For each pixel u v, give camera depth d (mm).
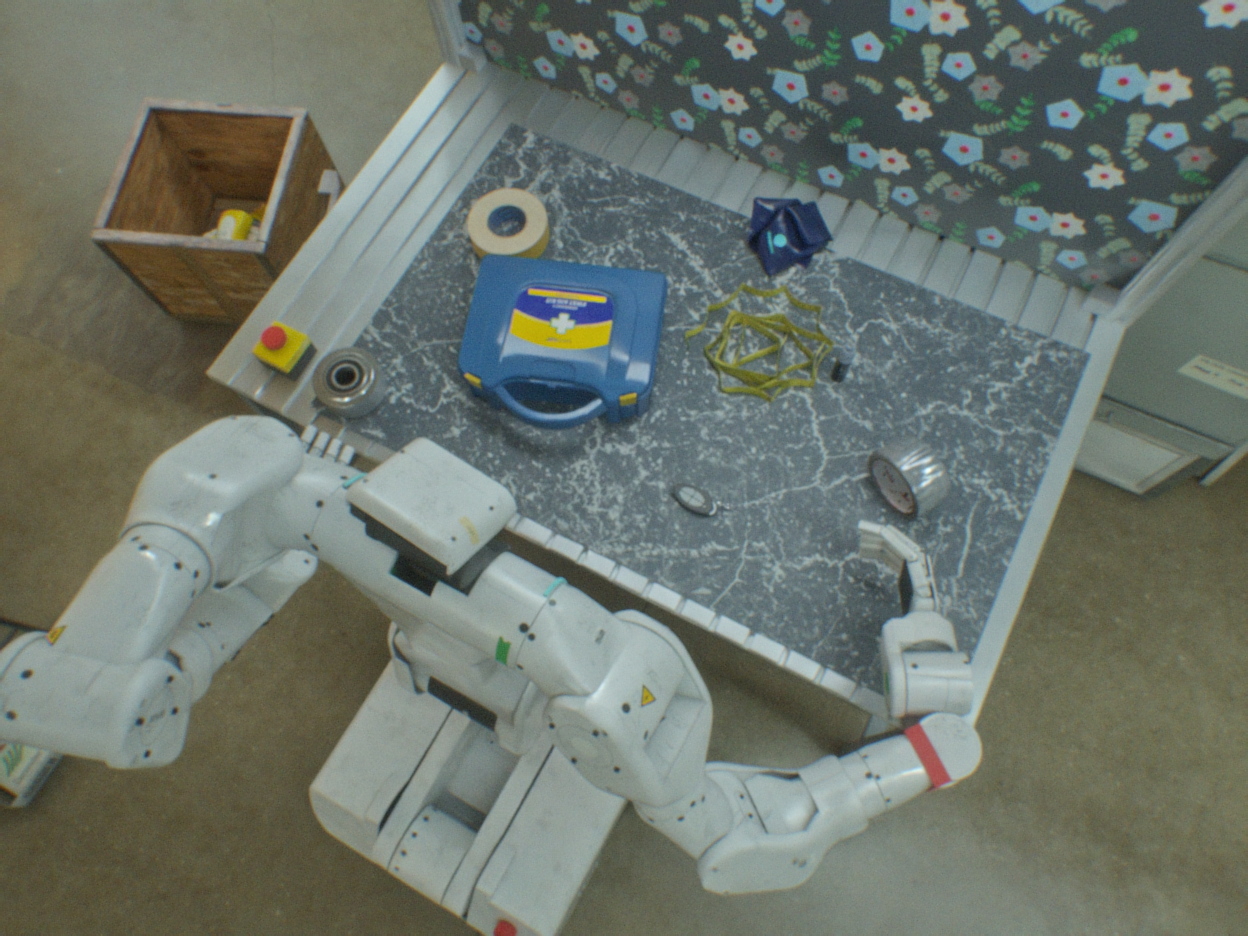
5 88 2772
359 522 902
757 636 1314
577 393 1410
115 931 1889
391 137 1685
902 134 1403
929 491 1279
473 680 1084
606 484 1408
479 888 1530
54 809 1984
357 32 2804
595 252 1568
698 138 1644
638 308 1408
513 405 1371
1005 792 1917
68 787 2000
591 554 1370
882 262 1540
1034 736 1956
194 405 2341
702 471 1410
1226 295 1490
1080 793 1910
